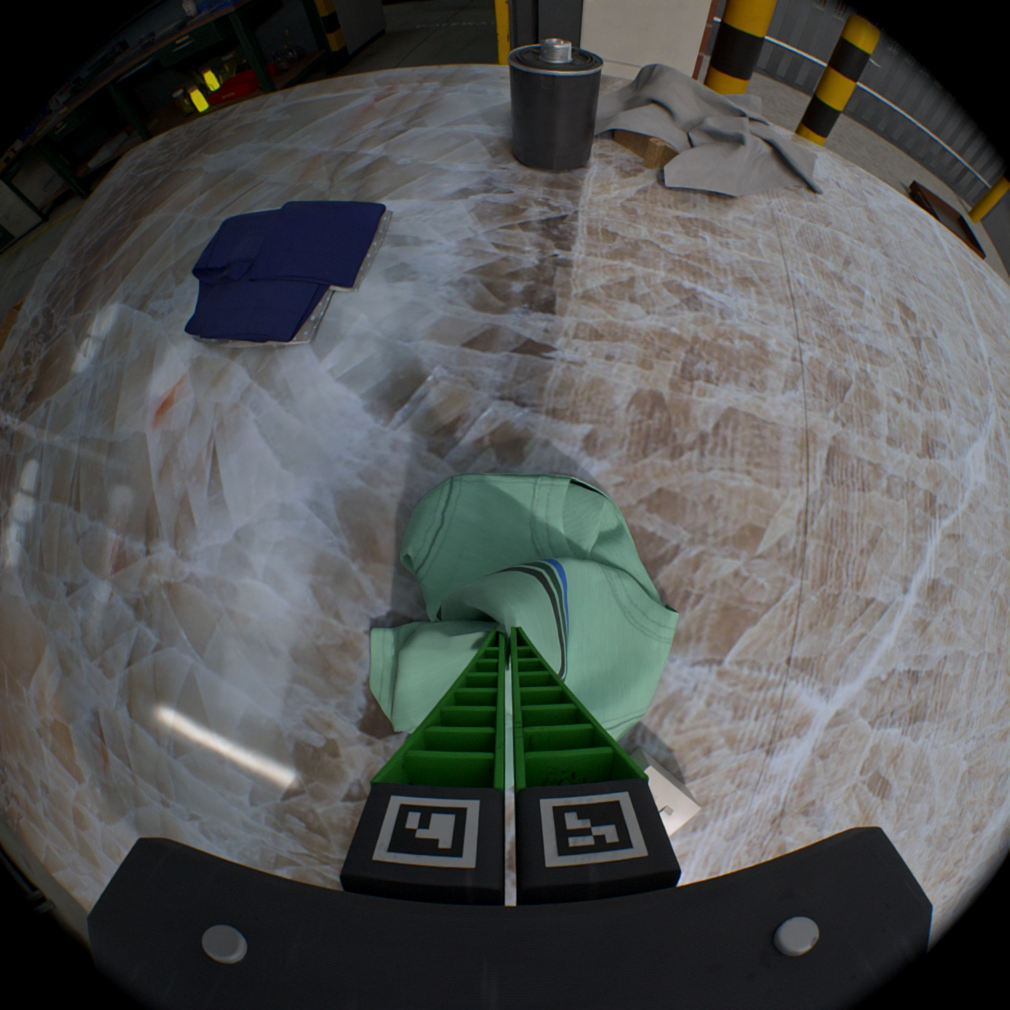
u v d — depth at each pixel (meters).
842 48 0.274
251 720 0.255
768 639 0.251
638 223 0.313
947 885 0.160
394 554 0.272
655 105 0.312
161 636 0.268
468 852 0.051
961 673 0.226
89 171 1.415
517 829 0.058
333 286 0.307
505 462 0.279
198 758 0.249
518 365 0.291
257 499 0.283
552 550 0.252
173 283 0.332
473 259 0.310
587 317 0.296
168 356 0.313
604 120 0.321
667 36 0.400
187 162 0.390
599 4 0.364
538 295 0.301
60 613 0.275
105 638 0.269
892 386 0.279
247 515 0.281
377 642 0.257
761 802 0.228
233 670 0.262
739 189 0.308
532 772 0.077
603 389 0.286
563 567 0.219
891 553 0.254
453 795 0.064
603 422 0.281
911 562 0.251
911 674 0.234
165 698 0.259
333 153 0.354
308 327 0.299
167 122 1.369
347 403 0.292
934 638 0.237
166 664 0.264
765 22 0.371
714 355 0.288
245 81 1.347
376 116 0.366
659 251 0.307
